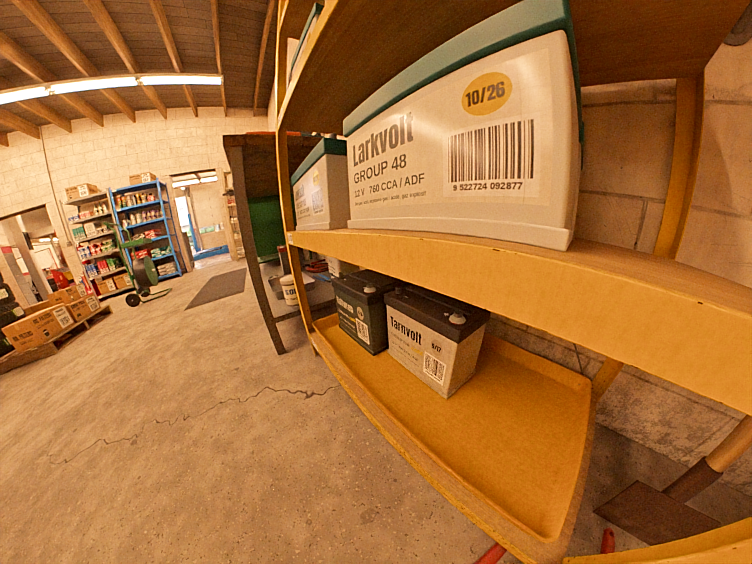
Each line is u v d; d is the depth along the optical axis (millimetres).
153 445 261
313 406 510
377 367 517
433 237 126
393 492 300
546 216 94
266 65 1567
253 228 1391
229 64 1288
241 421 421
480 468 252
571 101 57
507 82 73
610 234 272
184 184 3107
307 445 392
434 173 145
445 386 400
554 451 246
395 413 379
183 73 965
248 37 1001
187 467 253
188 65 980
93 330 711
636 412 263
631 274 51
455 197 139
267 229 1478
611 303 54
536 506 172
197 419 386
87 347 517
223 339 803
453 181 135
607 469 235
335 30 138
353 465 356
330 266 902
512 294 91
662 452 194
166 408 382
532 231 101
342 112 387
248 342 795
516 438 292
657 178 164
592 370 359
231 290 1498
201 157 2298
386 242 161
